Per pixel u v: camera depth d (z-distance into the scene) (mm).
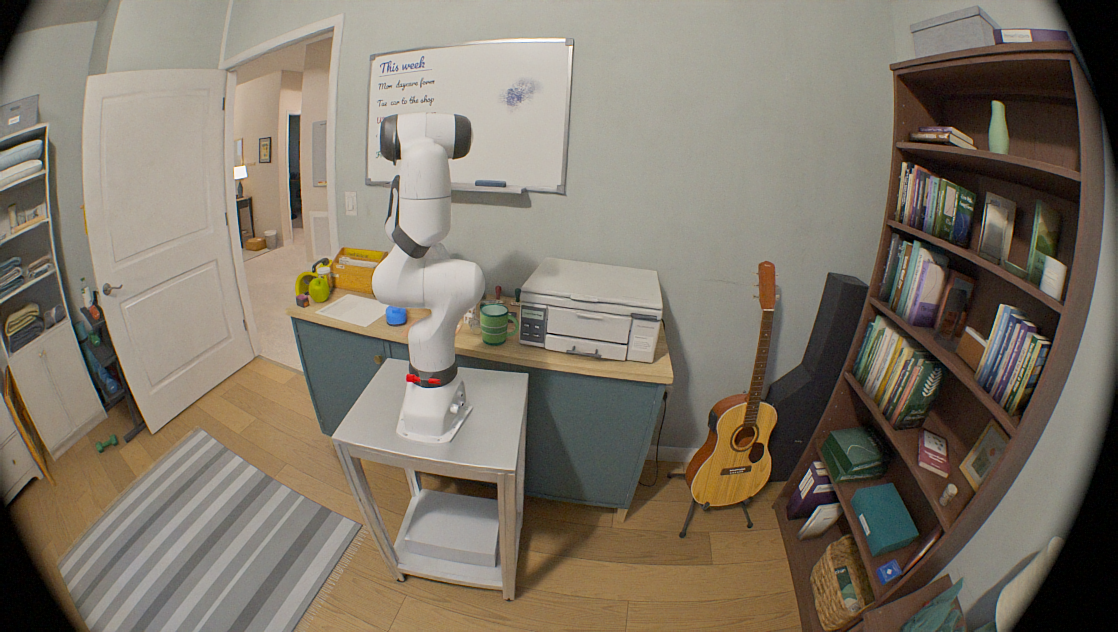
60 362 741
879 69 974
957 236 578
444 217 756
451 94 1388
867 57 975
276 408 1808
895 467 851
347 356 1344
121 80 782
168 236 1400
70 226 960
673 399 1641
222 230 1839
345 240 1708
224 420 1578
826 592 721
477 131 1420
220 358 1873
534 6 1225
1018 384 277
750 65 1142
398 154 746
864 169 1145
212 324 1807
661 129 1301
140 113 999
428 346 822
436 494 1218
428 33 1326
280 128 4444
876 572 542
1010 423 264
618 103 1301
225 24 1432
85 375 958
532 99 1343
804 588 837
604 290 1172
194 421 1474
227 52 1495
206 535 869
